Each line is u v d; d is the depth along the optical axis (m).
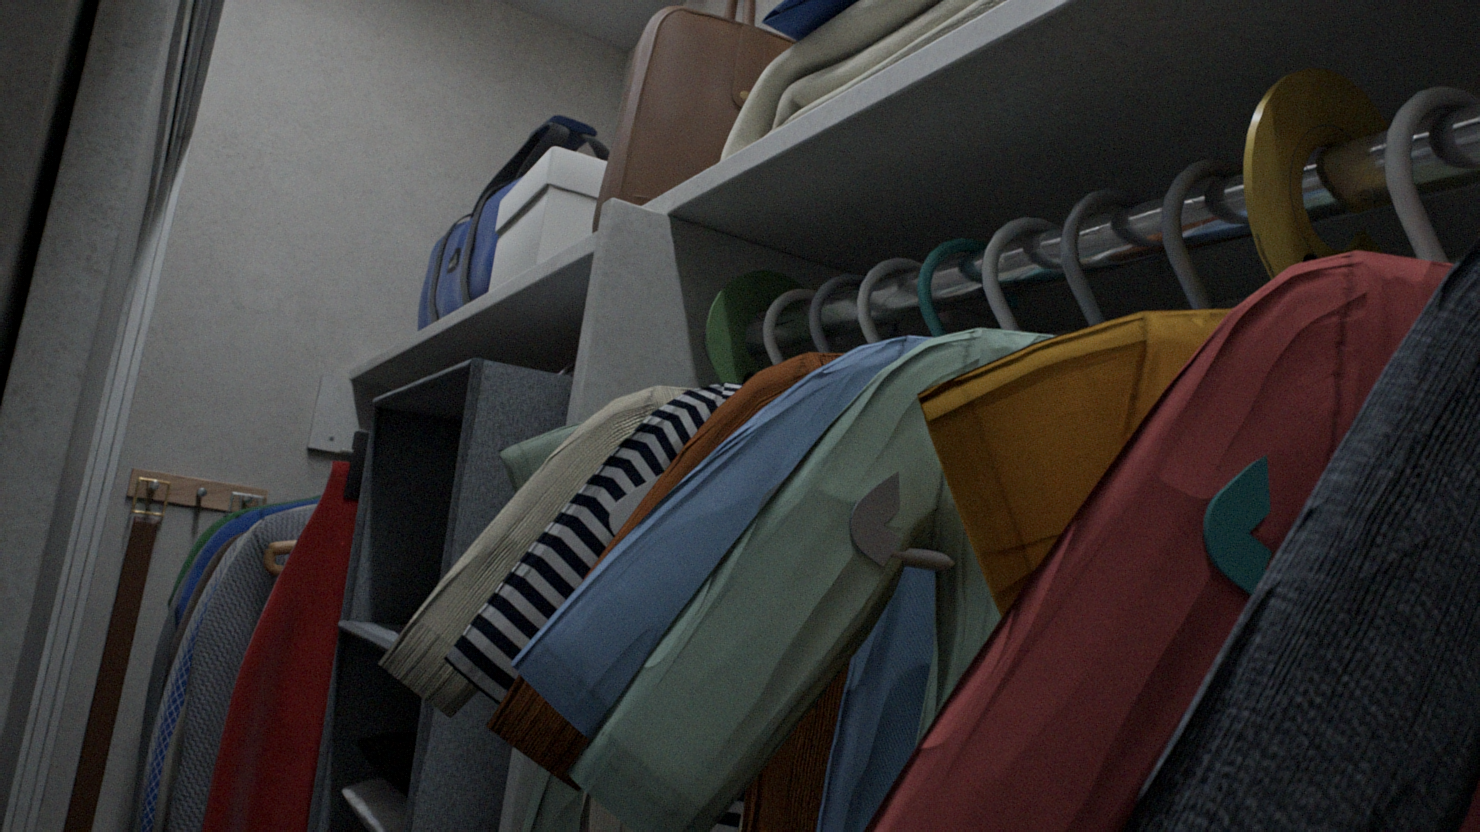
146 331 1.488
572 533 0.512
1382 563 0.173
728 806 0.333
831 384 0.408
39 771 1.398
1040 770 0.221
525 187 1.086
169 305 1.591
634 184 0.867
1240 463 0.244
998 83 0.502
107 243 0.559
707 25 0.901
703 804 0.329
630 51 1.966
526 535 0.547
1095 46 0.460
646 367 0.724
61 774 1.491
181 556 1.578
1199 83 0.477
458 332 1.222
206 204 1.623
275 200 1.670
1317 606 0.167
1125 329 0.294
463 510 0.695
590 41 1.941
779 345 0.690
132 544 1.520
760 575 0.341
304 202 1.690
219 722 1.006
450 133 1.808
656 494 0.433
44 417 0.541
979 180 0.612
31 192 0.541
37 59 0.525
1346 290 0.256
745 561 0.341
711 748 0.330
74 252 0.552
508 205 1.146
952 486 0.273
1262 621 0.166
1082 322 0.851
